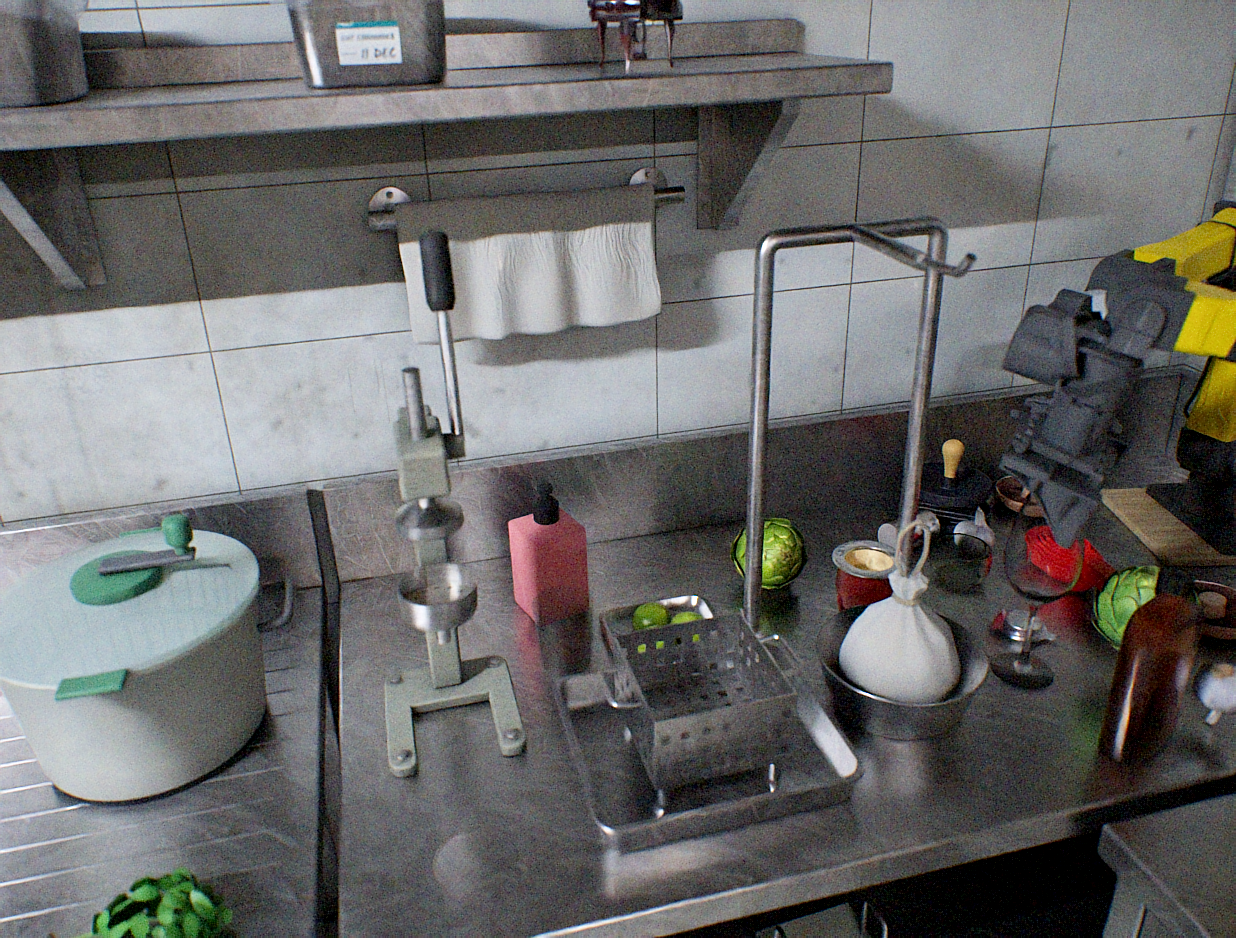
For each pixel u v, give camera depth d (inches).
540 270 48.56
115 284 47.08
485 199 46.89
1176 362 64.63
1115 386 37.63
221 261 47.82
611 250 48.83
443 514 38.51
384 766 41.67
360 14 37.30
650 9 39.31
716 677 44.02
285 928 34.49
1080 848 53.58
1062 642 47.80
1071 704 43.70
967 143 54.76
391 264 49.84
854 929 48.47
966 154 55.02
